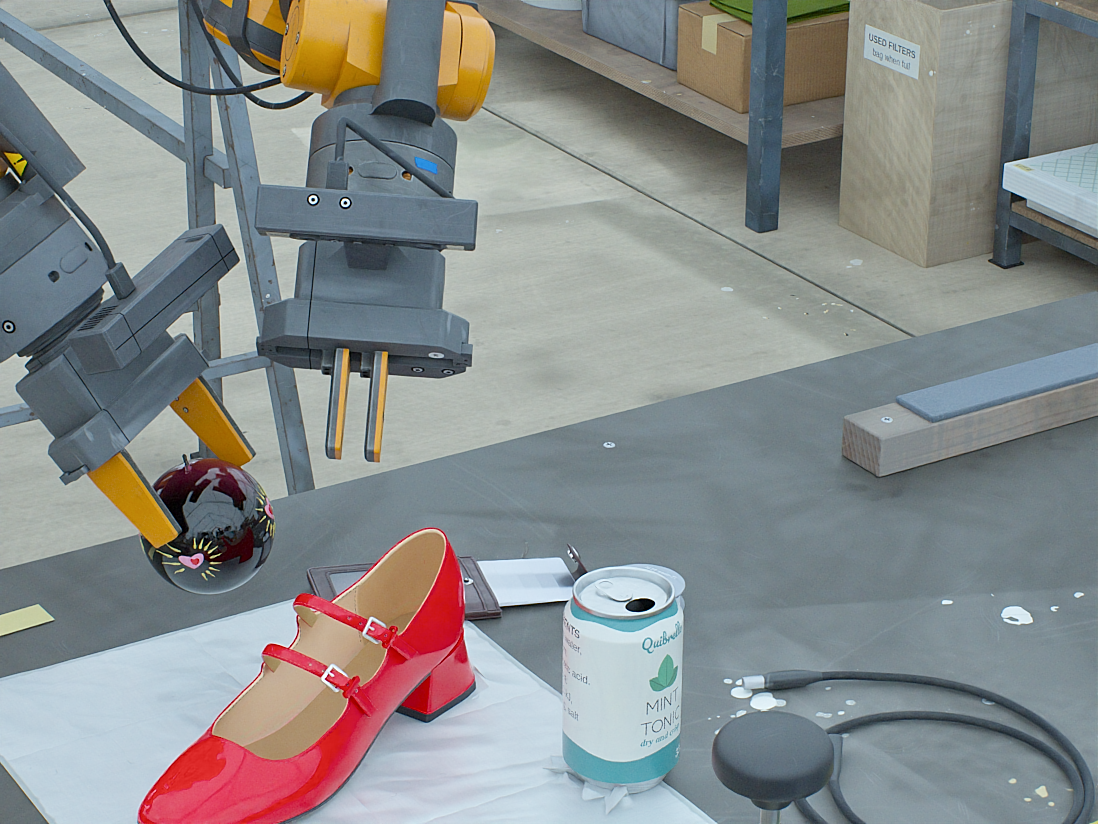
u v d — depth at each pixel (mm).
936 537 1809
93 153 5289
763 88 4785
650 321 4527
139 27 6061
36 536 3813
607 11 5331
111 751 1560
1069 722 1594
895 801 1517
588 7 5385
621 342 4446
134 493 1577
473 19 1661
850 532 1815
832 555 1785
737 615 1711
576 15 5539
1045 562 1777
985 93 4672
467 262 4768
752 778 1049
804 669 1650
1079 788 1517
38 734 1577
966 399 1924
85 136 5381
